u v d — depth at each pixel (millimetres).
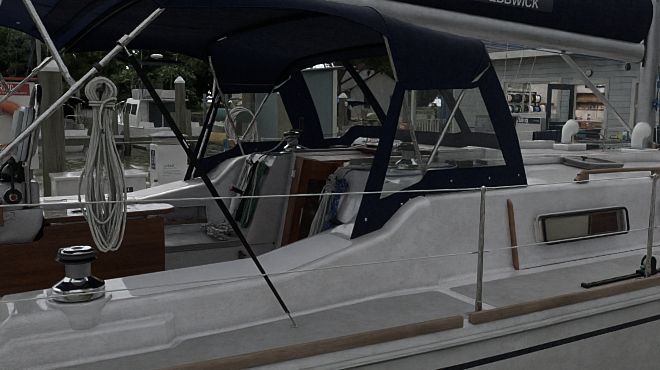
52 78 8026
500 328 2873
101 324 2419
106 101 2316
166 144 6502
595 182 4188
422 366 2681
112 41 5097
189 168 5521
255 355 2322
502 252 3709
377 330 2581
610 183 4251
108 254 3762
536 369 3029
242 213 4947
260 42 5093
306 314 2895
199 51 5393
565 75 16864
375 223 3284
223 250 4808
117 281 2728
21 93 6993
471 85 3591
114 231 2401
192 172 5515
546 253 3890
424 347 2653
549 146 6911
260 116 13505
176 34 4958
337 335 2637
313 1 3007
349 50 4947
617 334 3310
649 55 6471
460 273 3539
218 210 5288
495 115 3700
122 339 2414
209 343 2533
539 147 6829
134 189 8089
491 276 3580
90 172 2337
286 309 2713
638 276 3606
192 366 2216
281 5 2857
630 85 15269
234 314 2709
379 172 3274
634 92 15170
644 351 3458
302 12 3866
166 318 2526
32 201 3547
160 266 3935
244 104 13304
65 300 2377
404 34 3321
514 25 5414
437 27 4995
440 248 3482
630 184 4357
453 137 4861
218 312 2670
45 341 2288
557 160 4738
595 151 6653
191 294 2615
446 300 3126
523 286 3384
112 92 2341
